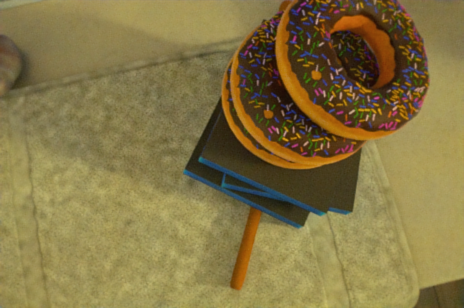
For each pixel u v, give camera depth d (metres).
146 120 0.505
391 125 0.365
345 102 0.353
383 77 0.385
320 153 0.383
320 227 0.478
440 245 0.477
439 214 0.485
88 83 0.515
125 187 0.487
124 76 0.517
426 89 0.383
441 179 0.494
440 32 0.535
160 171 0.491
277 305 0.458
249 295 0.460
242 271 0.457
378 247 0.472
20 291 0.462
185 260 0.470
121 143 0.499
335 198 0.458
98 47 0.531
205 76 0.517
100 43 0.532
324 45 0.357
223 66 0.520
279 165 0.426
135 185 0.488
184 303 0.459
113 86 0.514
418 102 0.377
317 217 0.480
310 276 0.465
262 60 0.385
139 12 0.541
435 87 0.519
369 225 0.478
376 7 0.383
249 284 0.463
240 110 0.387
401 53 0.384
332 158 0.392
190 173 0.460
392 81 0.376
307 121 0.382
